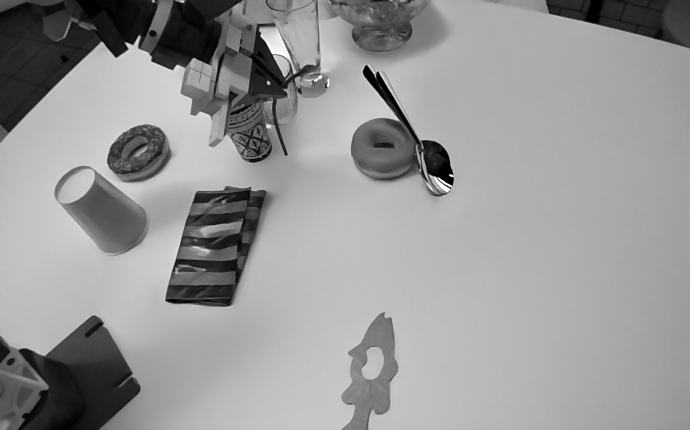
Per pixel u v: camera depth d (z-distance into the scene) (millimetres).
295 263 535
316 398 443
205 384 461
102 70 814
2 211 633
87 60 843
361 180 598
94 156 678
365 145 588
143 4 342
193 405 449
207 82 373
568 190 556
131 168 612
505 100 658
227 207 577
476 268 508
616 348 439
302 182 605
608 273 487
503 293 488
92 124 724
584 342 447
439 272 510
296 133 660
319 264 531
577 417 406
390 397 437
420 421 421
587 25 749
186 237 555
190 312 510
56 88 801
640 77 663
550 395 421
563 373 432
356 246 540
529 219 538
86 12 310
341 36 789
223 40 389
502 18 778
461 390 434
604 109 630
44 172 671
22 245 591
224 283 512
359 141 590
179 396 455
